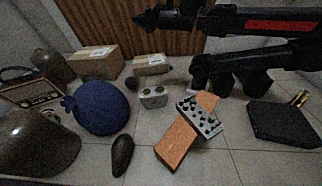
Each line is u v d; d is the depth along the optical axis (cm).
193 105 25.0
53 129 27.4
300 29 21.7
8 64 55.0
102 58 50.5
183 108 26.2
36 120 24.4
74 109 30.3
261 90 37.3
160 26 32.2
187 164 28.8
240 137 31.8
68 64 56.9
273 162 26.8
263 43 61.6
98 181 28.6
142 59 61.6
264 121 30.5
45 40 71.1
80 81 64.6
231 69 32.8
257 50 29.3
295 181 24.0
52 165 27.6
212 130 22.1
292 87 42.1
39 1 55.4
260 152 28.6
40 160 24.8
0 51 52.5
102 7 54.4
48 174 28.4
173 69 61.2
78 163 32.3
